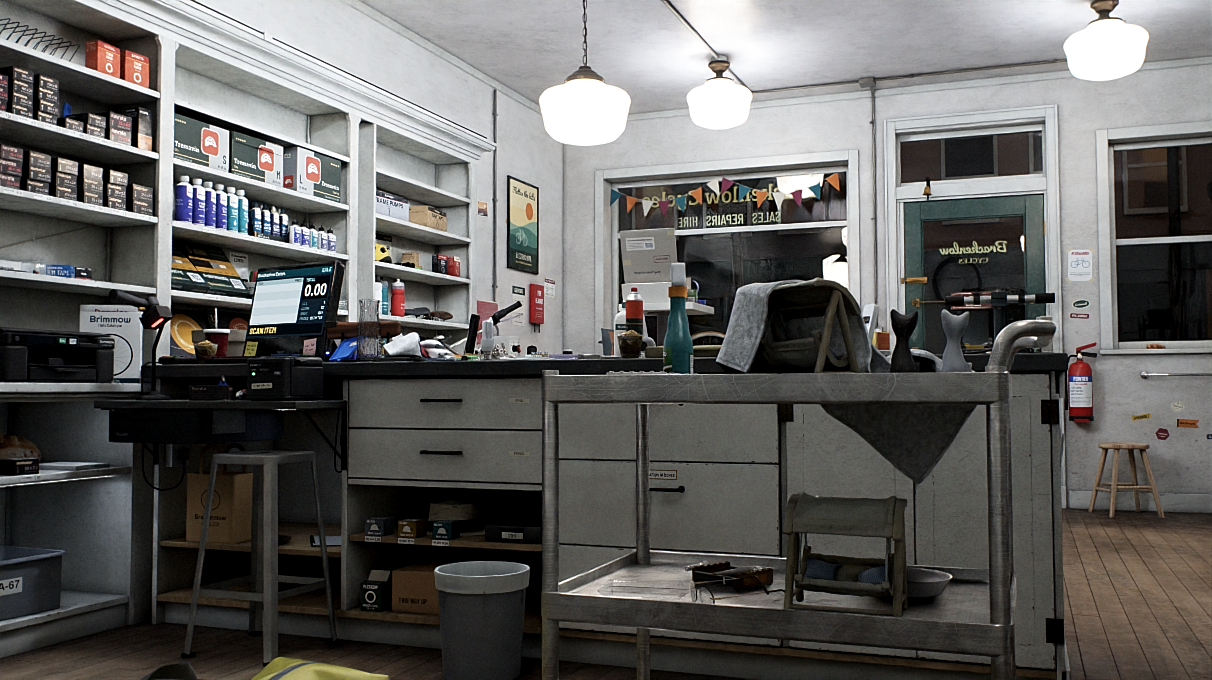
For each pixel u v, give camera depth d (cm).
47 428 380.5
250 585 346.1
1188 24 635.3
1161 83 706.9
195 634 349.9
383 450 335.5
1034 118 734.1
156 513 366.8
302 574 405.1
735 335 168.5
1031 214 732.1
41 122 368.4
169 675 156.2
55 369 349.9
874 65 714.4
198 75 477.5
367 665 310.0
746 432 293.2
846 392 144.2
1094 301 715.5
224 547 357.4
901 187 762.5
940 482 274.1
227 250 492.7
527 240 792.1
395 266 575.0
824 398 145.2
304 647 332.0
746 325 167.9
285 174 501.0
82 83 399.4
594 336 843.8
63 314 407.8
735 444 294.2
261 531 346.6
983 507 270.1
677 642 298.6
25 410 384.7
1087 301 717.0
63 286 387.0
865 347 163.7
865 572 153.3
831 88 768.7
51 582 339.6
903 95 766.4
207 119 452.6
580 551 309.2
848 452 282.7
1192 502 688.3
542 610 159.2
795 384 146.7
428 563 349.2
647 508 198.3
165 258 420.1
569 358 346.1
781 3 599.6
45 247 400.8
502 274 756.1
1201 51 686.1
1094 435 711.9
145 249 422.2
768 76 739.0
